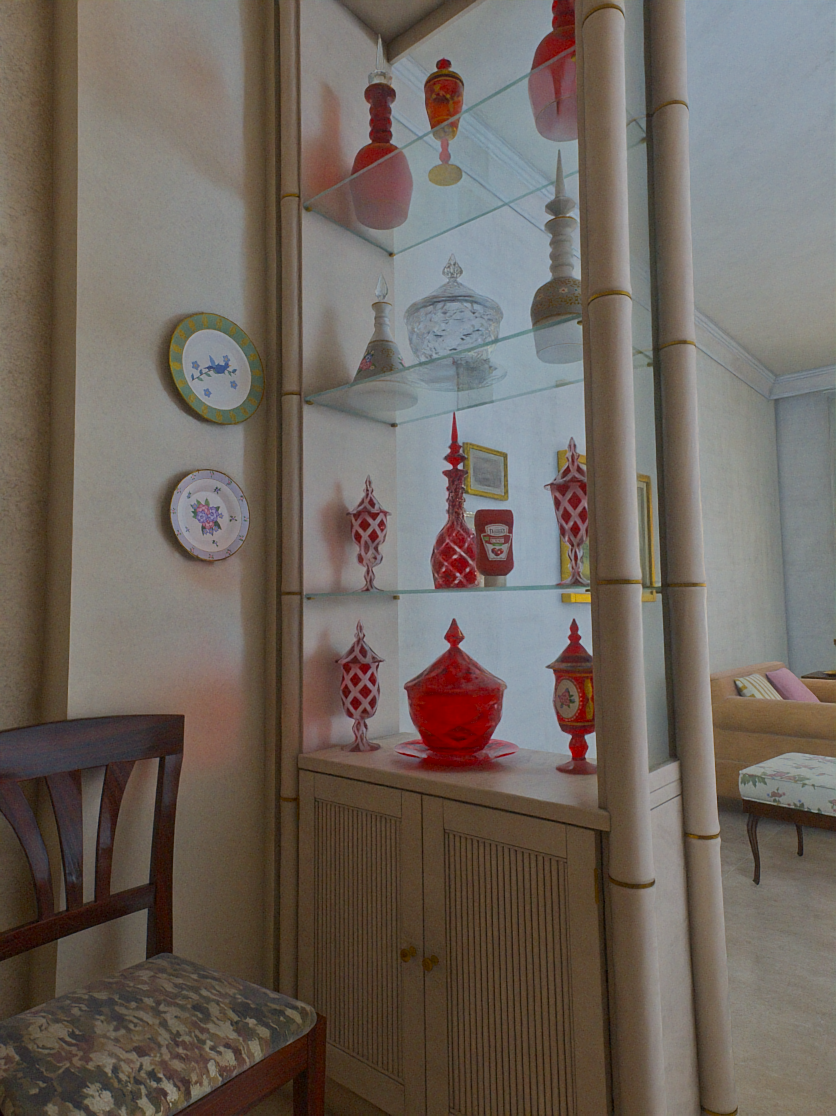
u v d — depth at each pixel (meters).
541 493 3.182
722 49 2.498
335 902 1.650
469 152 2.864
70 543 1.493
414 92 2.572
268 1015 1.184
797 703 3.621
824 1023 1.979
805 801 2.755
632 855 1.196
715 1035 1.408
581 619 3.390
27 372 1.559
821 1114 1.639
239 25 1.910
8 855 1.476
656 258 1.579
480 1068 1.373
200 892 1.661
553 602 3.202
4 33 1.579
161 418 1.658
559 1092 1.272
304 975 1.691
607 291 1.273
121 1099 0.998
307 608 1.798
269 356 1.893
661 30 1.582
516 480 3.031
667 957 1.356
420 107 2.627
